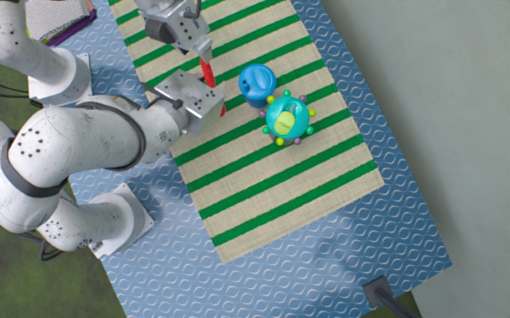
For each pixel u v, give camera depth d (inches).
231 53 32.08
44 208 13.74
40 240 20.41
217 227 30.44
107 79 32.17
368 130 31.12
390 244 29.98
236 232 30.36
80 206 23.24
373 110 31.30
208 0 32.76
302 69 31.80
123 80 32.12
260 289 29.82
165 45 32.34
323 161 30.84
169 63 32.13
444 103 25.76
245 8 32.56
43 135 12.30
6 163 12.33
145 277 30.11
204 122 24.16
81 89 31.17
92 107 17.42
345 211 30.40
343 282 29.72
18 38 22.32
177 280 30.04
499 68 18.44
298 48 31.89
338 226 30.27
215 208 30.62
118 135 16.27
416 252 29.84
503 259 25.76
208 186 30.83
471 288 33.48
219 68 31.95
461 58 21.41
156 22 21.40
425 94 27.95
